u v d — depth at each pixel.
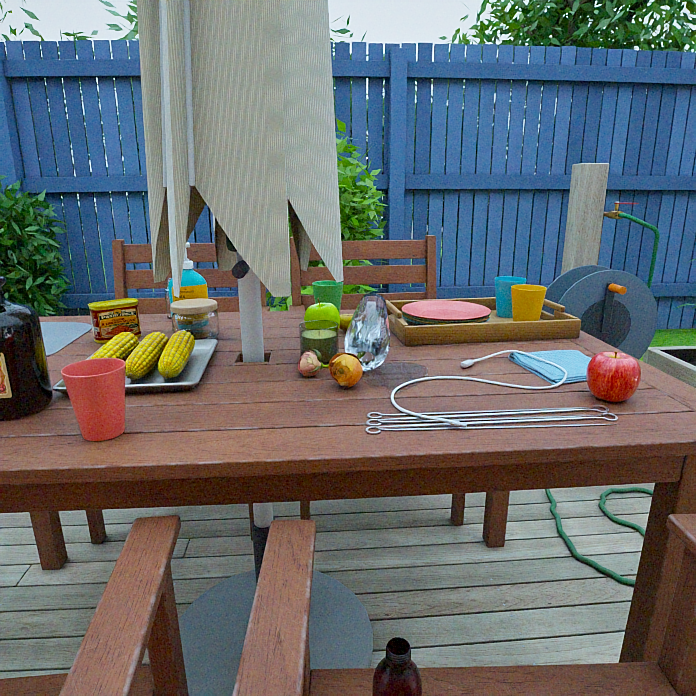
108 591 0.529
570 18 4.567
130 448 0.660
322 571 1.509
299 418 0.748
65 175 3.402
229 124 0.787
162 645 0.633
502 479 0.718
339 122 2.467
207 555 1.576
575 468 0.722
